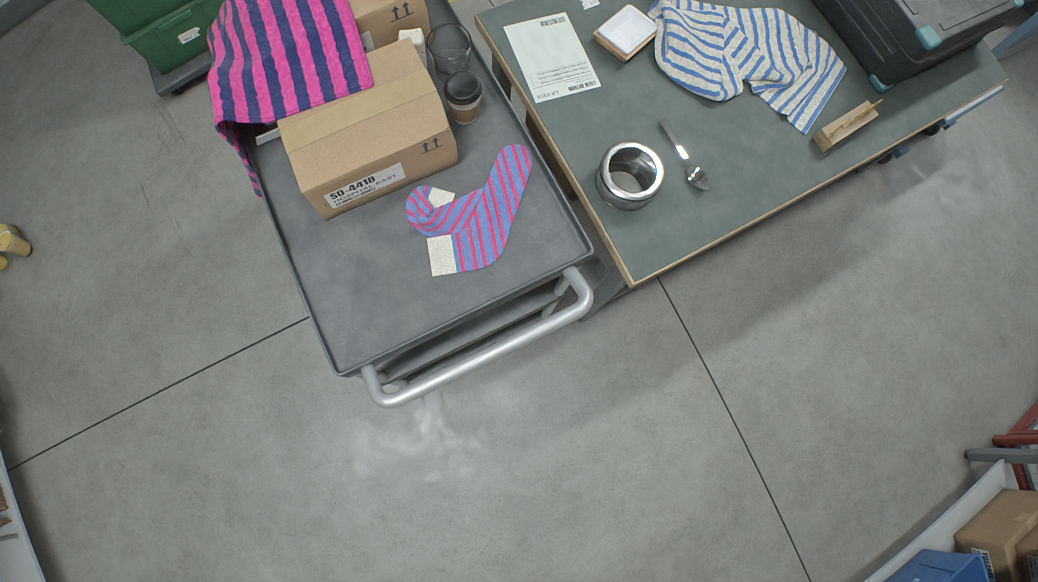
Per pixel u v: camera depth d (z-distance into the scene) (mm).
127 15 1537
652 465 1755
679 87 1167
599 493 1733
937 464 1753
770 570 1673
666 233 1090
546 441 1768
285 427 1758
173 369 1789
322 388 1791
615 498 1729
